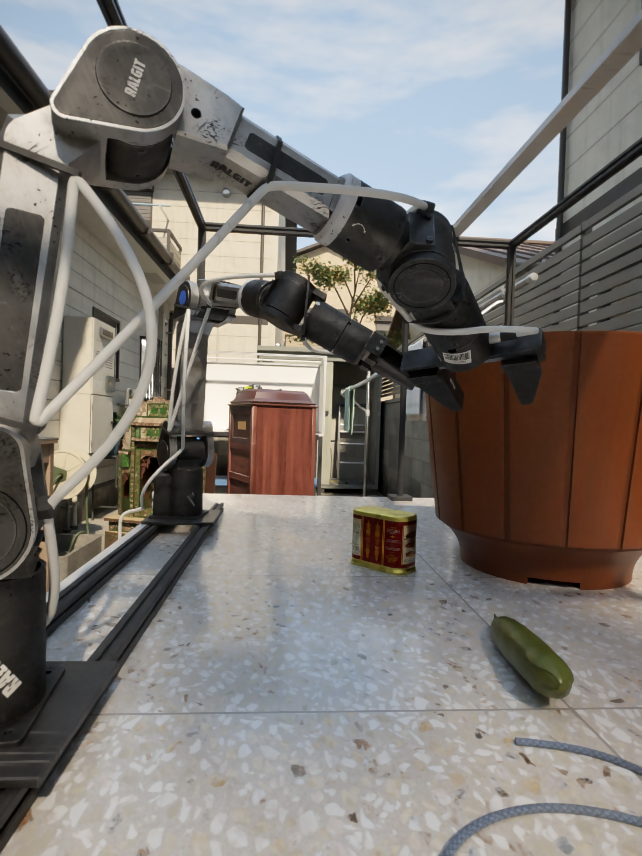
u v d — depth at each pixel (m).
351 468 7.354
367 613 0.575
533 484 0.650
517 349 0.503
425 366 0.556
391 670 0.445
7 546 0.287
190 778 0.304
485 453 0.684
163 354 6.705
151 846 0.255
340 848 0.258
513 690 0.418
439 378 0.561
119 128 0.306
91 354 3.915
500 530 0.681
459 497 0.731
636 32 0.685
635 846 0.265
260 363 6.272
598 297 2.098
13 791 0.262
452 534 1.002
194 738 0.342
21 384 0.306
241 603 0.593
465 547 0.786
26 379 0.306
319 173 0.384
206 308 0.892
